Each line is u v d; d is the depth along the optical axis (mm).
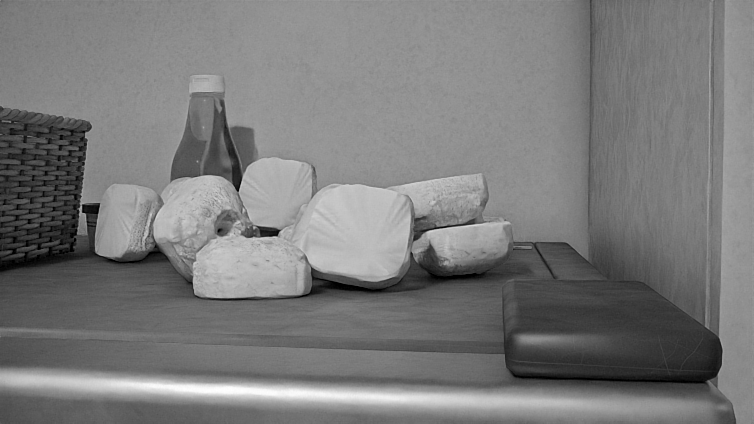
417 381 315
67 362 339
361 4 1066
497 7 1044
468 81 1052
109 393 323
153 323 434
